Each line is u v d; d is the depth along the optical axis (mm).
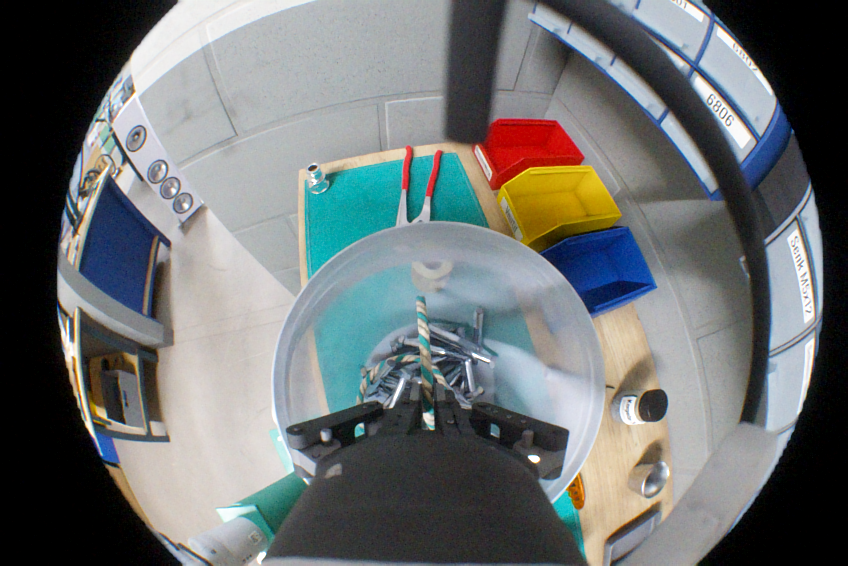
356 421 124
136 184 1490
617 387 345
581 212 455
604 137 373
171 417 902
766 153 73
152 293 1152
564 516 266
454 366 329
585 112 391
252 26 186
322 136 428
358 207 420
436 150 484
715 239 225
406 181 431
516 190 432
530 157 396
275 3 170
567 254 398
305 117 380
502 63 372
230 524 249
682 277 294
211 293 1217
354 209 418
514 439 117
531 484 52
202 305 1184
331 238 396
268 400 1063
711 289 243
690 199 251
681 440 284
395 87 382
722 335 226
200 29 131
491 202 446
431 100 425
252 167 424
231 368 1090
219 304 1201
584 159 440
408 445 58
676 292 310
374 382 283
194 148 316
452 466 50
